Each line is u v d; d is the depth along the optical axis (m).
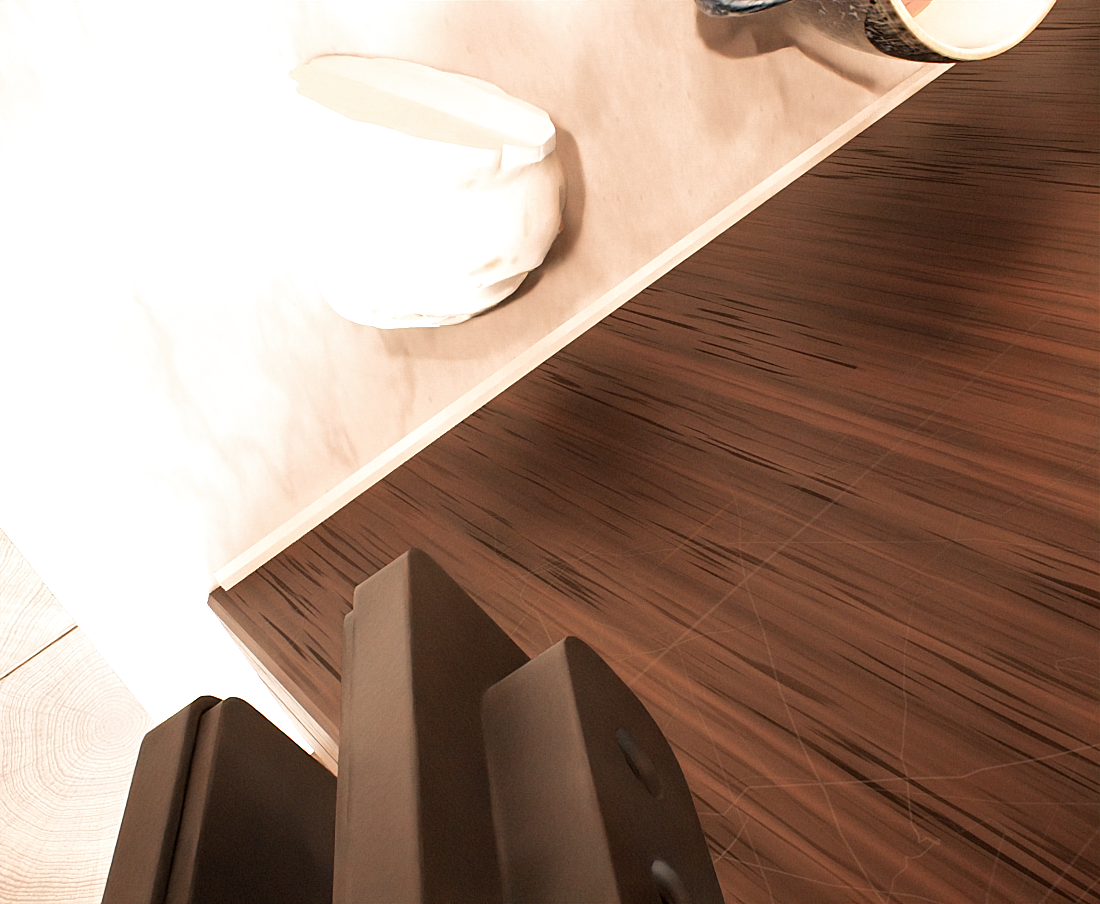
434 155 0.186
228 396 0.222
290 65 0.212
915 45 0.225
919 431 0.191
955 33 0.247
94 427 0.209
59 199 0.197
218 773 0.088
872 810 0.139
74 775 1.094
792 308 0.236
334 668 0.197
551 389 0.245
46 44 0.190
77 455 0.209
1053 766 0.135
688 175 0.269
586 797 0.072
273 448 0.229
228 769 0.089
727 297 0.249
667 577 0.185
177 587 0.225
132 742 1.118
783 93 0.278
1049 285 0.210
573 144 0.250
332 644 0.202
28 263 0.196
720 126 0.270
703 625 0.173
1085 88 0.266
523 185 0.202
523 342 0.255
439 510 0.224
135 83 0.199
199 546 0.226
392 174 0.189
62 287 0.200
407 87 0.207
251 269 0.218
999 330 0.205
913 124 0.284
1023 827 0.130
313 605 0.213
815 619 0.166
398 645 0.081
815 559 0.176
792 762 0.148
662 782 0.085
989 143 0.262
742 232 0.271
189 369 0.216
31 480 0.206
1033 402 0.187
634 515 0.200
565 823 0.071
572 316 0.261
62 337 0.202
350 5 0.216
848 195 0.266
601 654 0.176
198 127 0.206
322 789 0.098
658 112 0.260
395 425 0.243
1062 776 0.133
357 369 0.235
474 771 0.077
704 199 0.273
